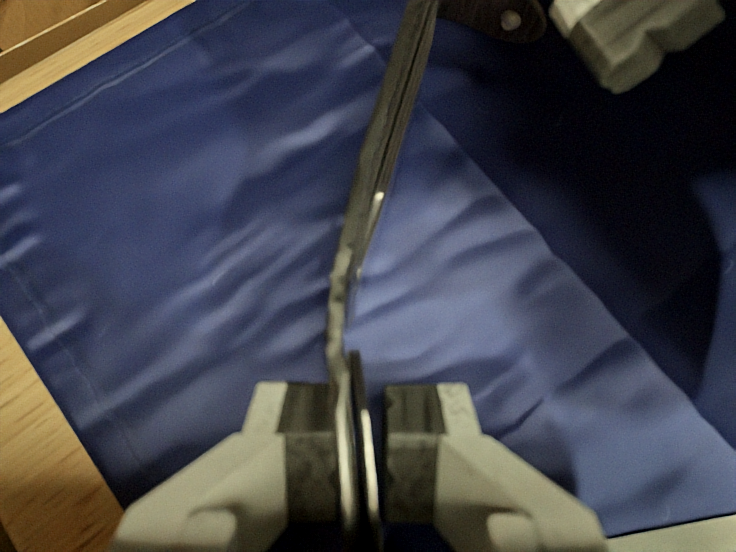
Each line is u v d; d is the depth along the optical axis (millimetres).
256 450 85
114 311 160
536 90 183
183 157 173
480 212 171
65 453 150
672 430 156
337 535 146
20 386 154
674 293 166
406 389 102
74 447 151
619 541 146
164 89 179
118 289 161
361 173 100
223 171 172
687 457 154
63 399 153
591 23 85
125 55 181
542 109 181
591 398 157
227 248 166
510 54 186
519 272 166
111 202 168
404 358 159
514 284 165
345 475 87
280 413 95
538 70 185
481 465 83
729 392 159
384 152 117
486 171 175
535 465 152
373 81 182
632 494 151
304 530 146
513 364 159
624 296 165
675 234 171
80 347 157
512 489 78
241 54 183
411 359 159
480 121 179
